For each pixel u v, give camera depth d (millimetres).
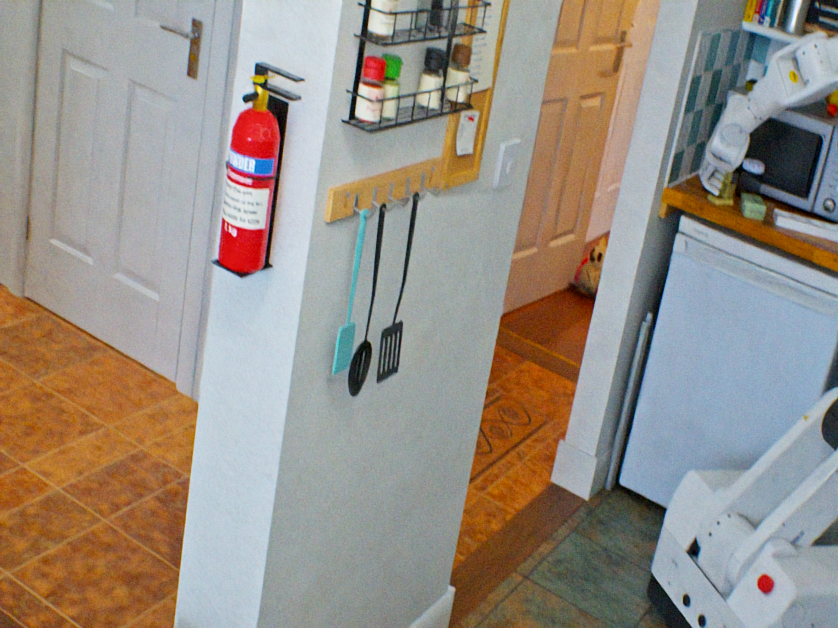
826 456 3261
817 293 3511
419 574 2895
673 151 3635
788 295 3563
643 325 3831
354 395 2262
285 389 2127
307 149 2004
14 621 2845
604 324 3776
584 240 5538
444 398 2717
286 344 2106
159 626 2940
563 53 4835
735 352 3676
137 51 3802
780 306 3576
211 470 2260
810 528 3107
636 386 3923
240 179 1972
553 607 3361
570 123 5070
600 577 3542
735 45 3870
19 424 3583
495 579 3413
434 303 2528
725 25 3736
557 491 3918
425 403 2637
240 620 2293
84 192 4048
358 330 2278
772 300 3586
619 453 3993
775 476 3217
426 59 2148
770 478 3213
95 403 3780
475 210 2568
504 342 4864
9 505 3231
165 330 3964
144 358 4040
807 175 3712
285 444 2168
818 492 3072
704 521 3210
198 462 2275
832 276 3492
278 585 2301
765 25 3847
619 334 3755
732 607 3056
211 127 3678
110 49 3862
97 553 3134
